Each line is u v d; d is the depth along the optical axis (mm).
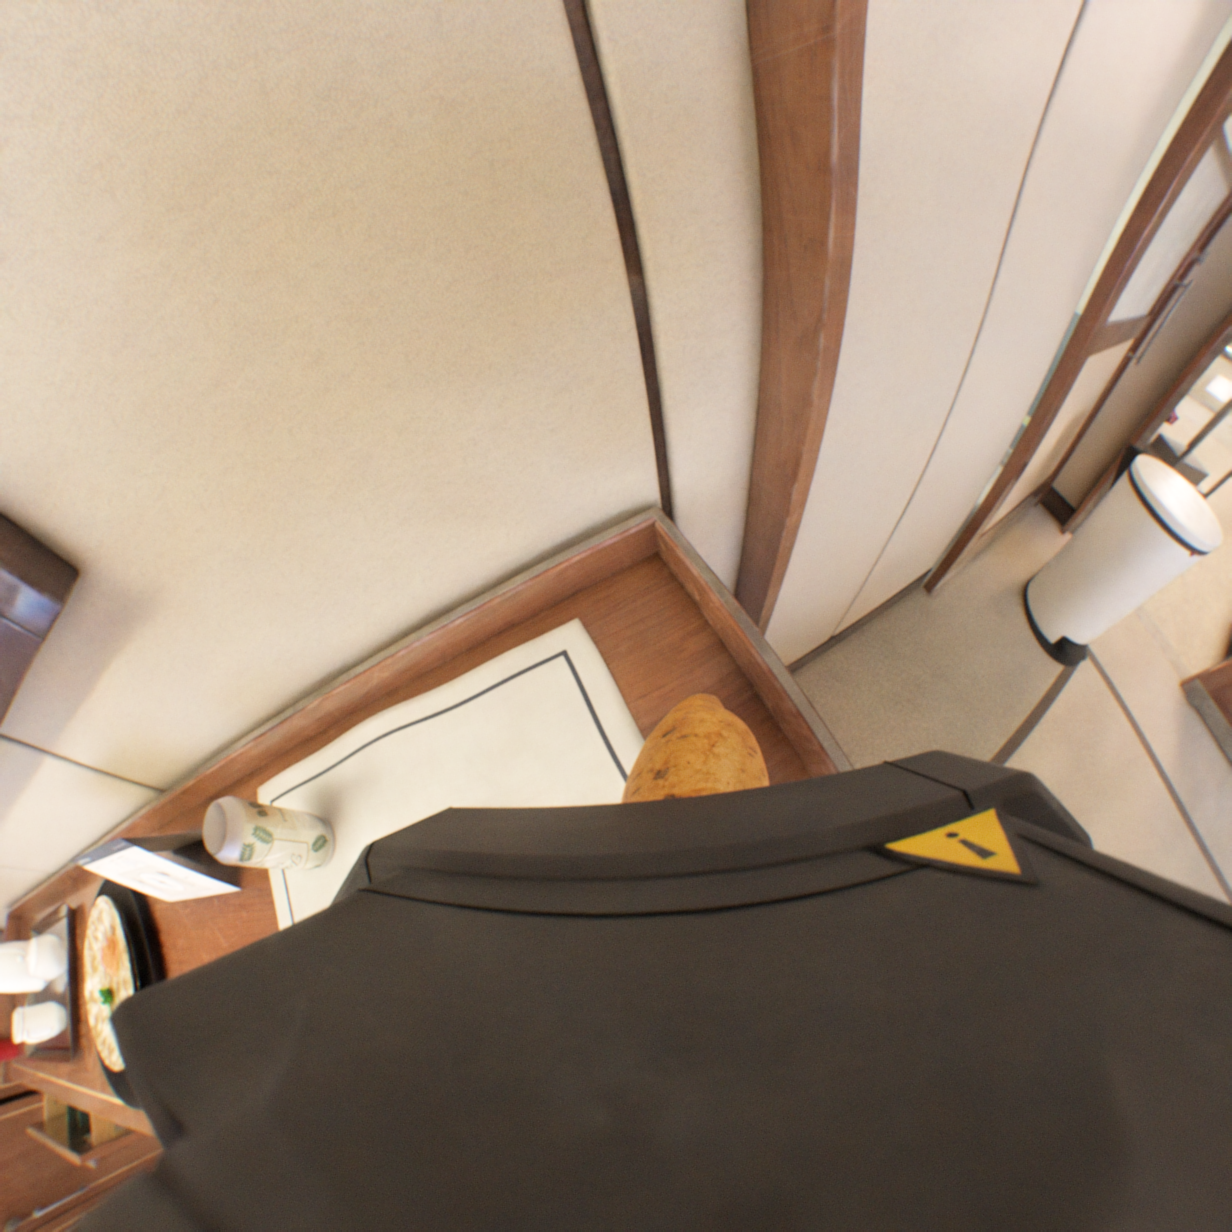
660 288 186
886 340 266
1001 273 209
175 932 260
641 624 327
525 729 306
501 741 305
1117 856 508
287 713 311
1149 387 435
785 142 101
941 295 230
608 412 247
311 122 58
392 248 121
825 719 1049
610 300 184
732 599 268
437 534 267
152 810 302
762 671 249
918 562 912
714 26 56
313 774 326
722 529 407
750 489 368
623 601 341
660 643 316
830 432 347
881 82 72
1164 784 504
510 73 68
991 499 733
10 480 70
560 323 186
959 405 395
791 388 239
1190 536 315
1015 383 403
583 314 186
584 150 109
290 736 328
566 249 152
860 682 1068
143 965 233
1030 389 439
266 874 285
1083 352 315
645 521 320
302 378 148
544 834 51
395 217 109
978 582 1094
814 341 193
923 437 424
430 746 316
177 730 269
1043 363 382
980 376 356
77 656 157
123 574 153
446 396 195
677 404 261
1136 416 527
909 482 512
